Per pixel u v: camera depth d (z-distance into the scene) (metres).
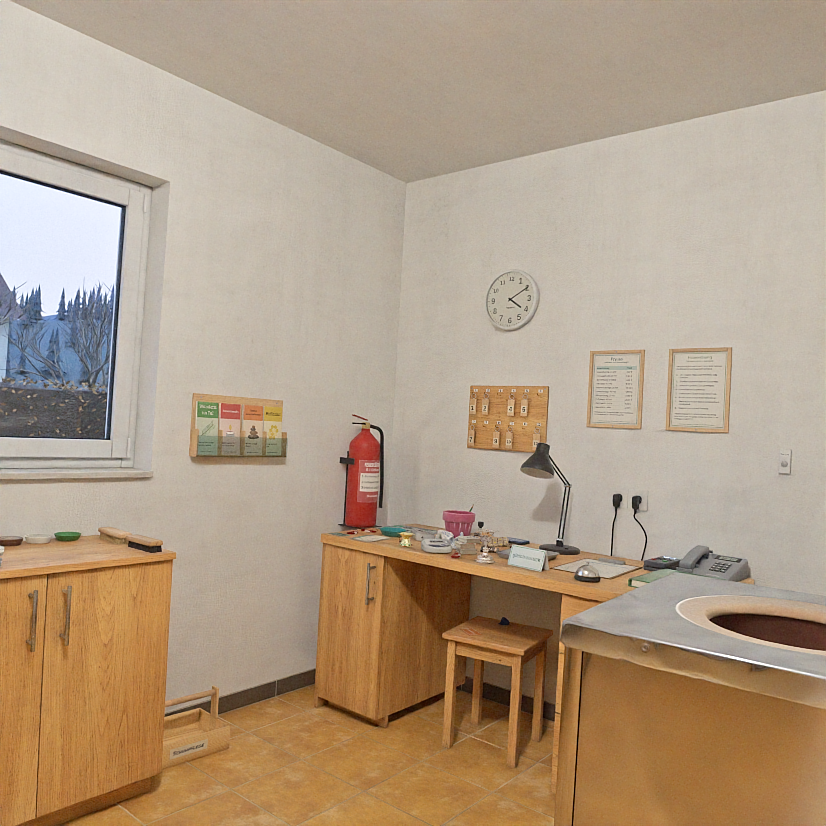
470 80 2.601
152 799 2.235
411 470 3.627
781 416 2.538
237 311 2.941
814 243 2.496
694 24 2.154
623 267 2.954
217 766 2.481
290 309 3.162
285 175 3.115
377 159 3.437
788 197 2.558
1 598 1.864
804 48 2.239
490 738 2.843
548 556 2.688
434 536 3.039
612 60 2.398
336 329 3.386
